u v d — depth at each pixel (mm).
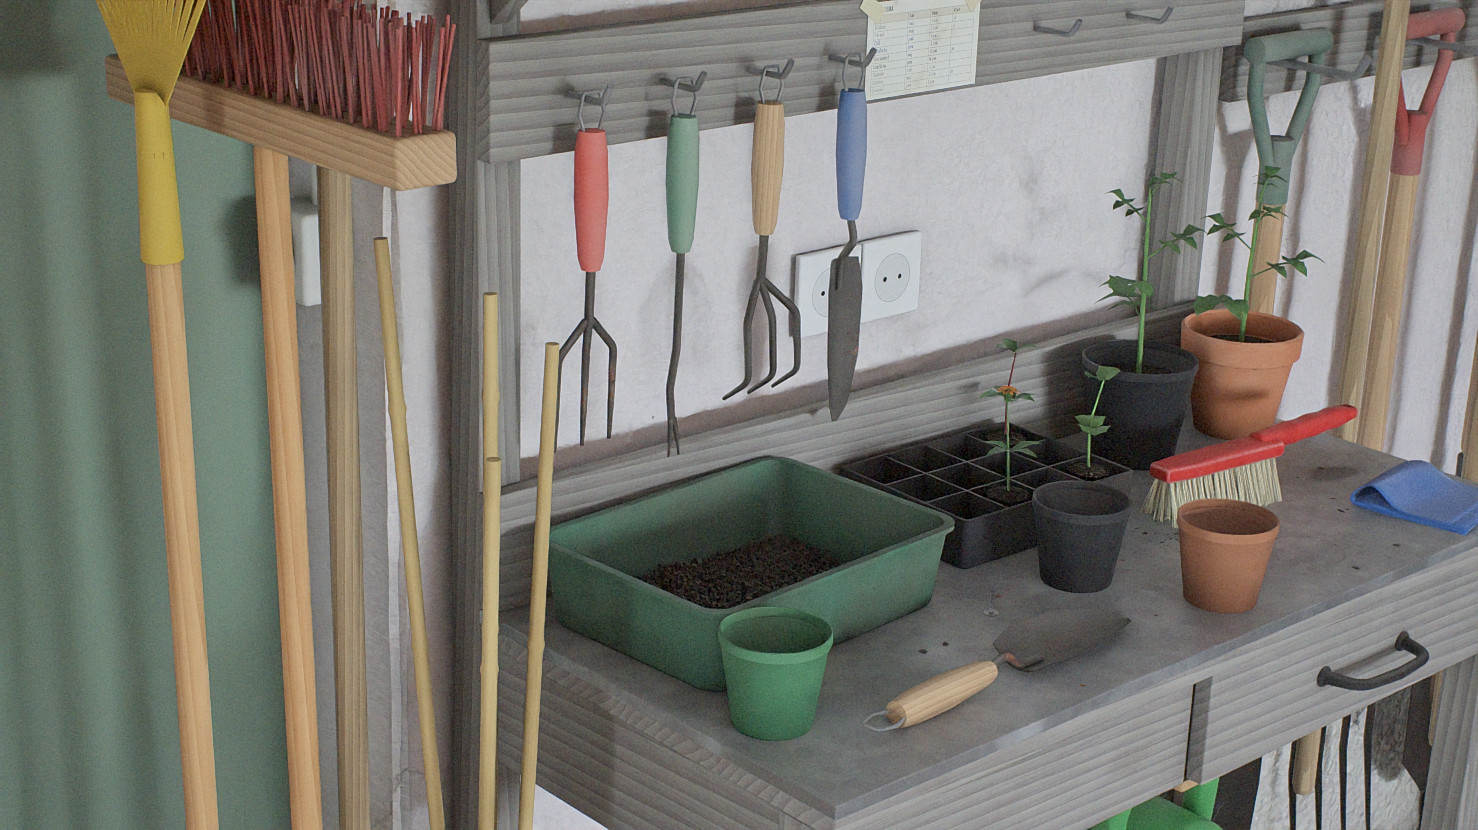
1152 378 2378
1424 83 2951
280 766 2227
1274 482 2409
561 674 1971
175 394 1667
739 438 2181
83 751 2075
